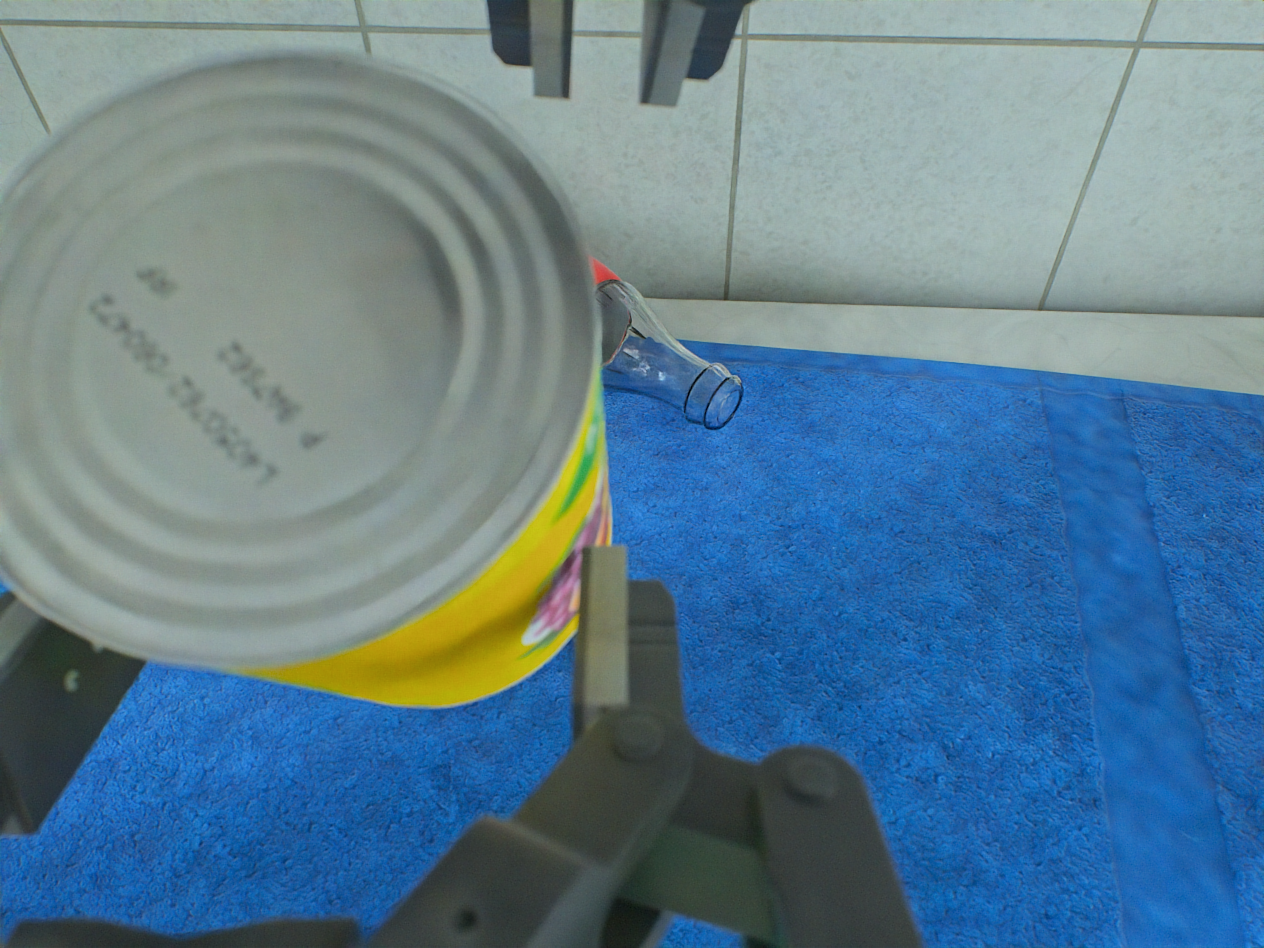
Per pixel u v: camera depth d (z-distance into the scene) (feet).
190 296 0.373
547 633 0.577
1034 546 1.168
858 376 1.367
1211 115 1.318
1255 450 1.269
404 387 0.365
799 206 1.457
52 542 0.349
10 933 0.293
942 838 0.936
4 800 0.398
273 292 0.374
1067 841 0.934
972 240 1.483
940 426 1.301
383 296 0.374
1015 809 0.955
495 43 0.538
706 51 0.539
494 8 0.502
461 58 1.319
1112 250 1.482
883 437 1.288
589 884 0.296
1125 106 1.316
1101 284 1.529
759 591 1.127
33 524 0.351
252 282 0.375
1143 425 1.300
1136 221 1.443
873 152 1.386
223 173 0.389
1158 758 0.989
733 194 1.448
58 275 0.376
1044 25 1.244
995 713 1.023
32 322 0.372
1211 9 1.218
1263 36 1.238
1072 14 1.232
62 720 0.430
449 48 1.310
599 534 0.566
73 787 0.975
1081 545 1.168
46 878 0.916
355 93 0.399
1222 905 0.894
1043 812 0.953
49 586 0.345
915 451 1.271
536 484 0.358
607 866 0.309
